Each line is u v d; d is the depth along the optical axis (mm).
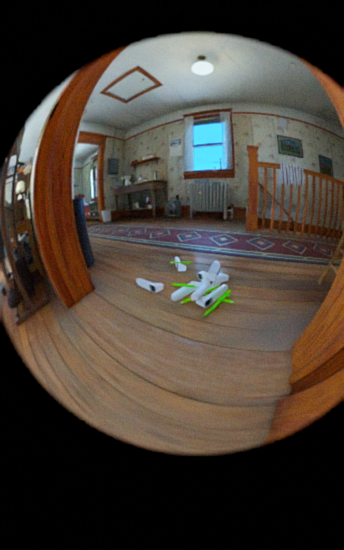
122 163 2847
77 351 195
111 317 380
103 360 212
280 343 286
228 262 822
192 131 2209
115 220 2669
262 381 180
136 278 651
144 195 3005
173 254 944
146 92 1129
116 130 2202
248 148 1223
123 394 132
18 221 247
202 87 1189
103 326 331
